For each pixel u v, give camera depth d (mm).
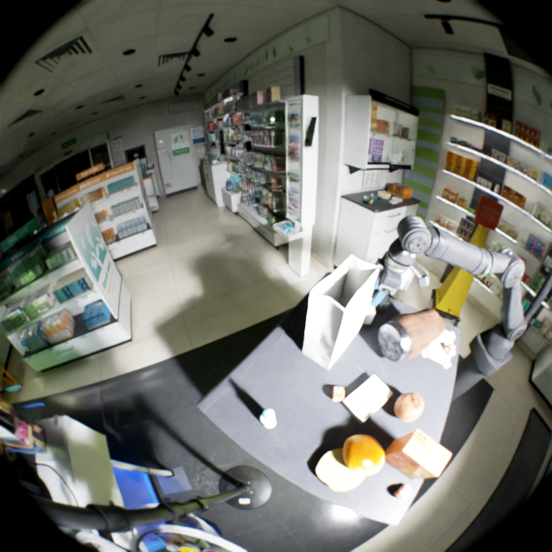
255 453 364
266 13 938
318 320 467
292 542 504
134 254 2934
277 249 2850
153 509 164
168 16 659
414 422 380
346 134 1588
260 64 1993
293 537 538
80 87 1192
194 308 2060
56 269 1015
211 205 4365
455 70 944
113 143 3979
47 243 1047
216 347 1707
